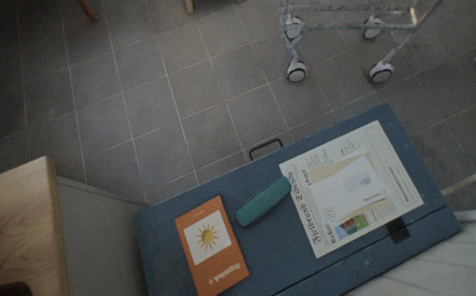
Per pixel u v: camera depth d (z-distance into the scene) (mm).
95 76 1392
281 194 656
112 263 613
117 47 1450
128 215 797
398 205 698
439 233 678
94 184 1203
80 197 567
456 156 1217
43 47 1459
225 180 732
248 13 1512
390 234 677
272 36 1457
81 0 1368
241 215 647
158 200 1175
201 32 1474
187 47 1442
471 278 460
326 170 729
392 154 744
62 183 522
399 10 1168
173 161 1232
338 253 666
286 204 708
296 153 754
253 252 671
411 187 713
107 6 1547
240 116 1302
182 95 1346
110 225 662
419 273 567
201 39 1458
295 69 1266
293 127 1279
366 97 1324
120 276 630
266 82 1362
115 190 1193
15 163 1242
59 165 1235
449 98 1315
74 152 1255
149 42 1458
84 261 510
